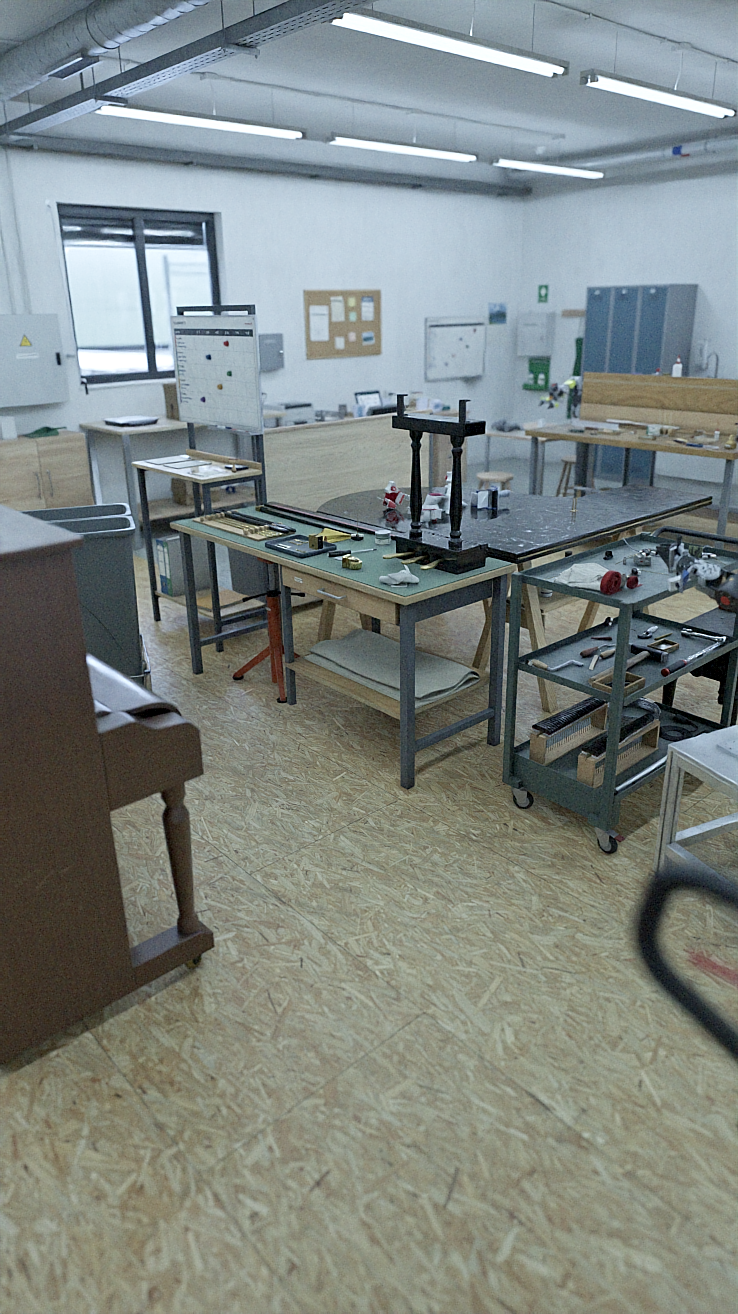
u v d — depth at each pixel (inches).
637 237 334.48
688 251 321.22
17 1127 77.05
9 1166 73.55
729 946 96.99
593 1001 89.72
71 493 257.65
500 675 137.55
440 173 334.61
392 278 332.48
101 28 151.11
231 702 159.29
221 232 281.95
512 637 114.50
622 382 253.32
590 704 125.06
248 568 201.56
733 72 216.22
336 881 109.19
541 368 382.14
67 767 77.04
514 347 388.64
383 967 94.87
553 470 372.87
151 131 257.83
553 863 111.90
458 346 363.90
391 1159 73.53
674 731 128.51
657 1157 73.28
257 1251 66.62
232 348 173.07
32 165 238.89
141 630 195.89
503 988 91.65
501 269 370.29
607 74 179.64
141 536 277.09
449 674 135.10
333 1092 79.90
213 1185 71.63
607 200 339.75
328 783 131.65
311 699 159.89
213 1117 77.65
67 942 81.89
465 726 135.26
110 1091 80.43
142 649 168.31
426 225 336.75
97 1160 73.93
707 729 128.92
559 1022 87.19
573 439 238.06
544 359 379.79
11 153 234.69
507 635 188.89
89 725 77.40
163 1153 74.43
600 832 112.91
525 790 122.53
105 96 182.30
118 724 79.61
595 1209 69.17
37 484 250.24
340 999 90.60
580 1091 79.53
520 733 145.82
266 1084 80.85
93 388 266.04
